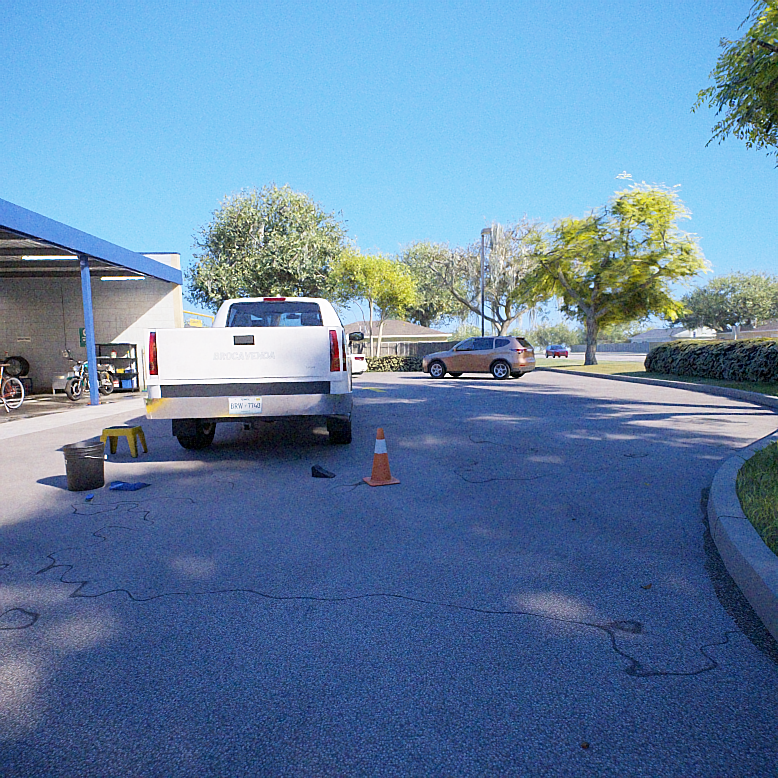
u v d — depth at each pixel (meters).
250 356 4.717
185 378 4.691
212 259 34.141
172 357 4.669
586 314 27.863
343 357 4.927
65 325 15.648
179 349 4.666
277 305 7.613
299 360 4.753
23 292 15.561
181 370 4.683
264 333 4.708
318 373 4.780
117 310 15.611
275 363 4.739
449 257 35.825
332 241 34.218
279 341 4.725
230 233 35.076
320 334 4.754
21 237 9.680
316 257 36.384
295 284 37.789
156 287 15.553
